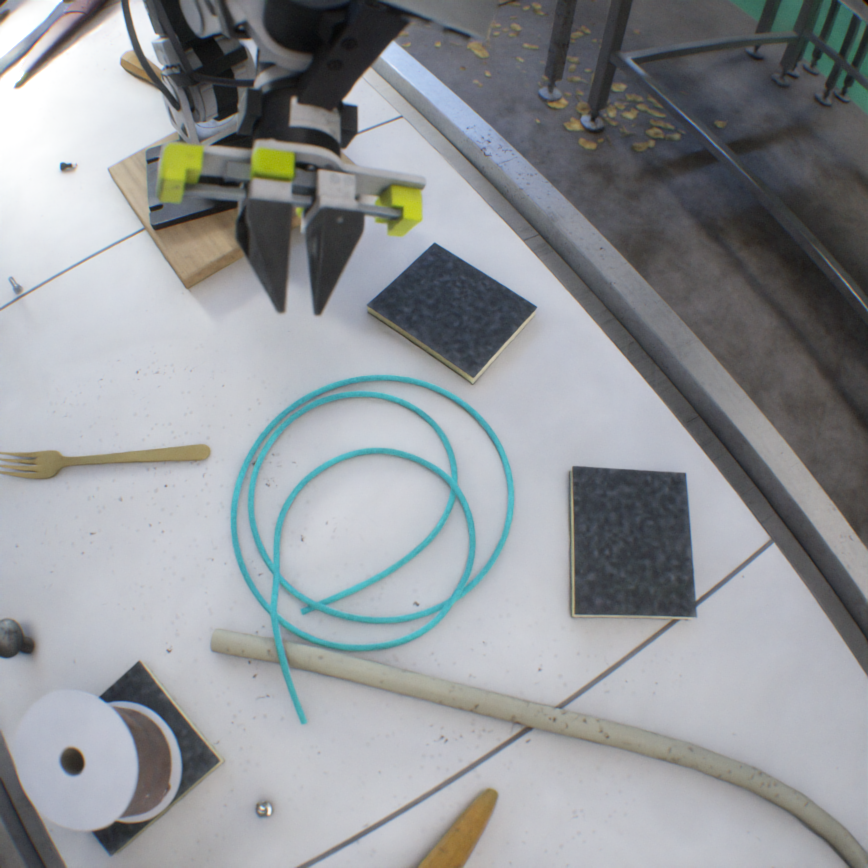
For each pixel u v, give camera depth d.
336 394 0.570
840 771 0.446
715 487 0.549
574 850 0.427
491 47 1.946
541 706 0.459
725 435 0.560
